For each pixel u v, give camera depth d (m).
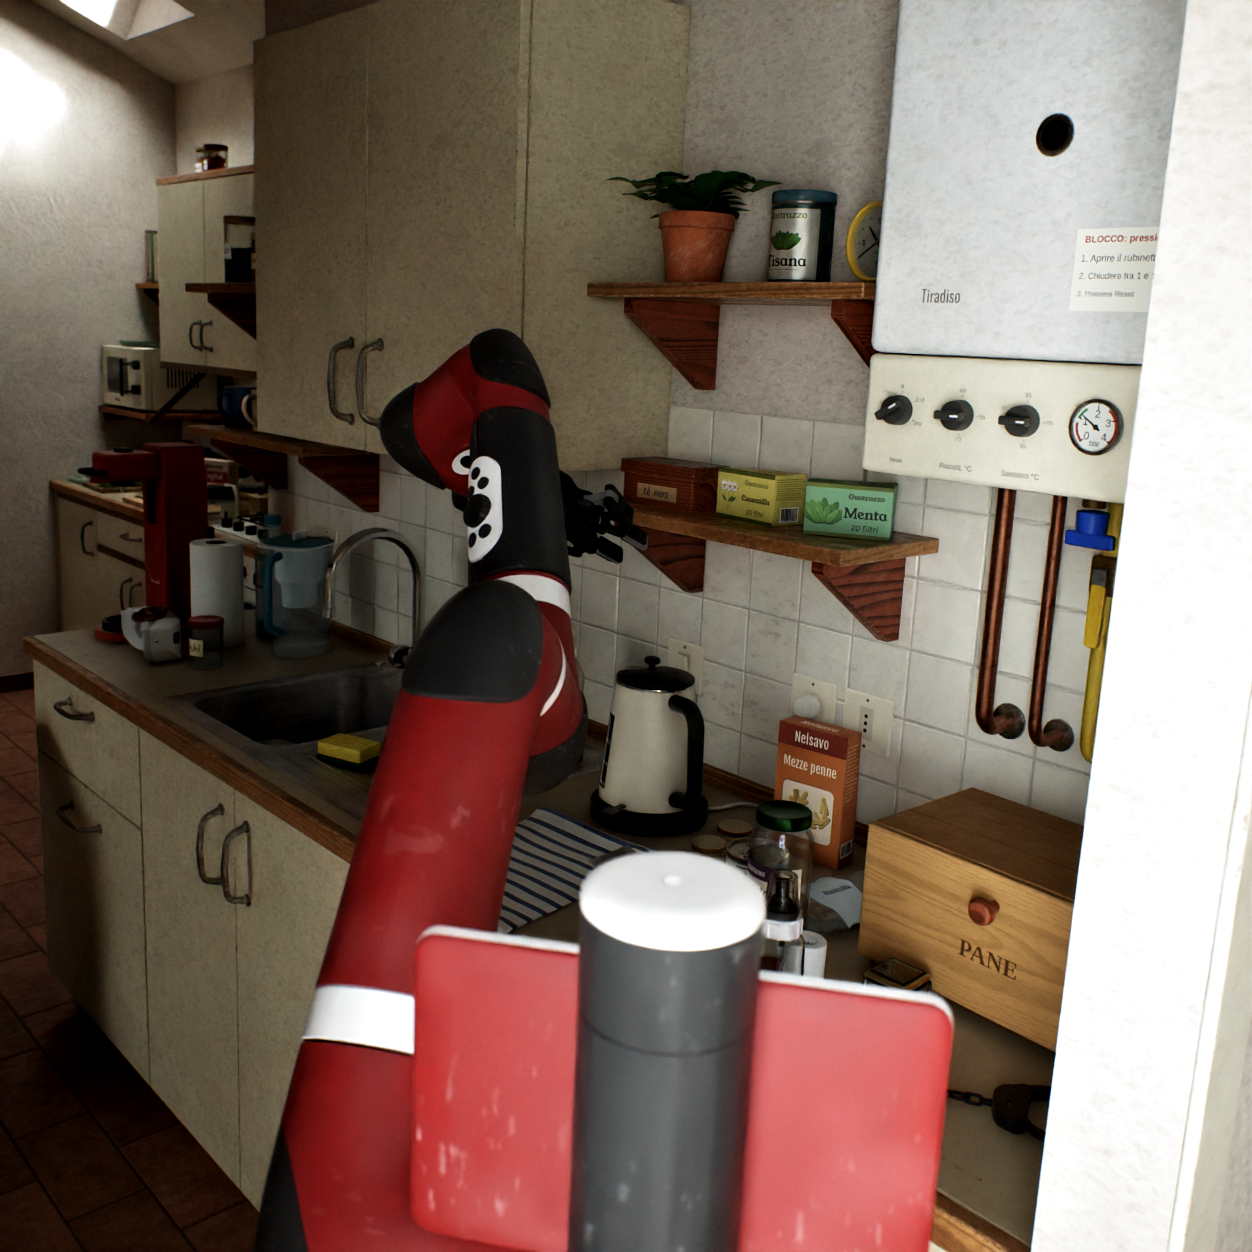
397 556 2.670
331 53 2.063
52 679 2.680
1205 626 0.835
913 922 1.381
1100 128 1.153
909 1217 0.569
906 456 1.350
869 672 1.775
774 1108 0.570
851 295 1.475
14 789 4.271
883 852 1.404
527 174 1.752
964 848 1.356
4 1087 2.629
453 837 0.786
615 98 1.834
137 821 2.389
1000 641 1.614
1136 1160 0.910
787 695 1.893
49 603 5.407
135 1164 2.409
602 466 1.944
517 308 1.781
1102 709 0.895
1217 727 0.836
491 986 0.589
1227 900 0.842
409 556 2.415
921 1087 0.557
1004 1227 1.028
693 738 1.737
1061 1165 0.957
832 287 1.494
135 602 4.784
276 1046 2.026
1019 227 1.223
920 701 1.715
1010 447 1.258
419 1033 0.605
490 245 1.798
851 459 1.761
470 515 1.116
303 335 2.225
